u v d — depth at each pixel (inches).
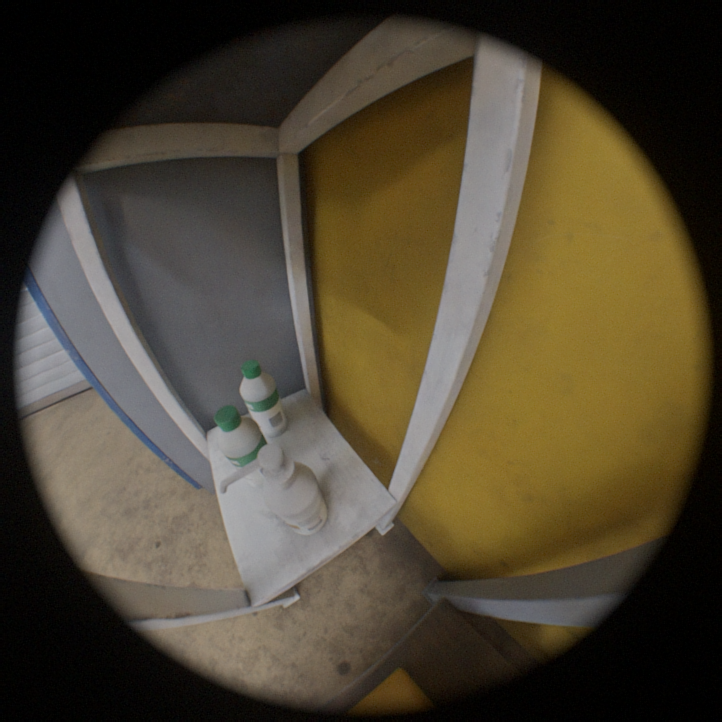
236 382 17.38
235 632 10.73
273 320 16.99
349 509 12.57
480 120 2.77
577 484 5.40
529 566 7.84
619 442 4.09
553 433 5.92
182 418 13.71
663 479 3.01
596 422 4.63
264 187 11.33
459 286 4.94
